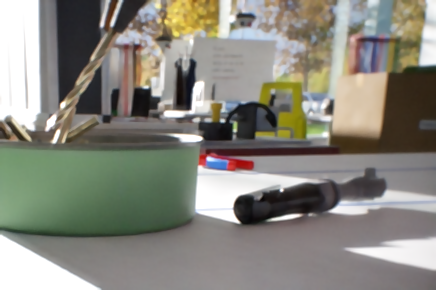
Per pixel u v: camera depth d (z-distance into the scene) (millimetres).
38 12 3161
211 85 12205
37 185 560
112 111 4918
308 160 1419
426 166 1288
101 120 2966
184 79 9640
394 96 3026
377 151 3072
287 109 6193
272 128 2084
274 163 1338
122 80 8207
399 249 538
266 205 640
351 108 3252
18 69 4195
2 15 5049
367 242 564
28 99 3774
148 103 5483
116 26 536
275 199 647
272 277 443
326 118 5179
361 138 3183
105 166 554
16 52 4246
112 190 561
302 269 467
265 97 3029
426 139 3132
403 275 455
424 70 3548
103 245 537
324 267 474
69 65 2886
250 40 12248
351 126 3257
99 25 2888
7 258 487
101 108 2970
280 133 2989
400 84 3021
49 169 554
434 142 3149
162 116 13304
